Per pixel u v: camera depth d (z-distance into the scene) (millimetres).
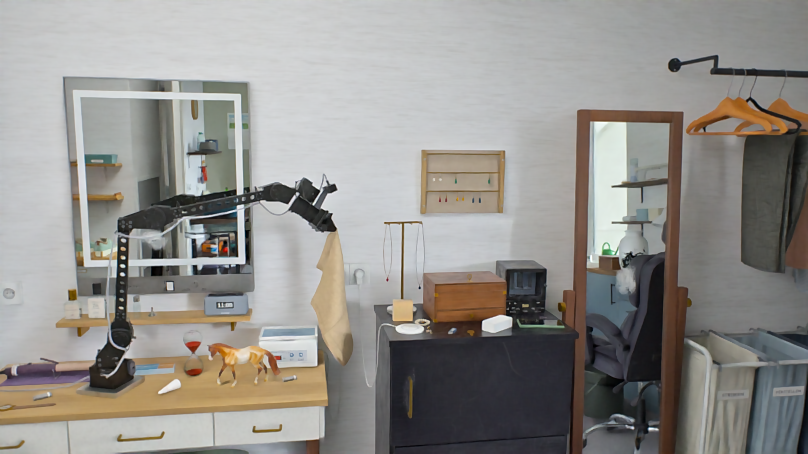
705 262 2543
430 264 2347
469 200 2323
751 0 2408
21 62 2015
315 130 2203
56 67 2034
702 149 2466
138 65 2075
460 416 1993
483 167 2313
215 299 2139
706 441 2278
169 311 2200
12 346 2139
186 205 1942
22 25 2000
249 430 1858
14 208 2075
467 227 2350
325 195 2068
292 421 1876
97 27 2037
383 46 2200
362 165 2249
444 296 2090
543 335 1987
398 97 2235
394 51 2209
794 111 2140
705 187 2493
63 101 2053
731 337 2539
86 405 1805
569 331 2019
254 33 2121
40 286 2125
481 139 2309
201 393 1900
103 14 2034
